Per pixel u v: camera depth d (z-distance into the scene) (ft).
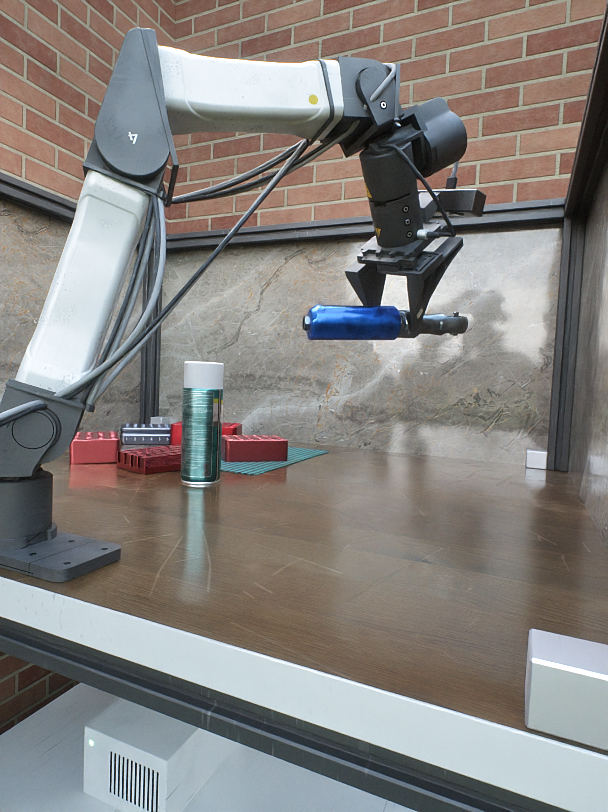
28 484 1.443
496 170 4.599
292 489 2.507
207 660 1.060
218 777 3.420
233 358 4.606
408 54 4.900
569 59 4.326
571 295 3.401
